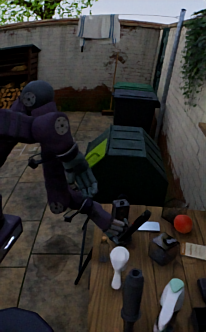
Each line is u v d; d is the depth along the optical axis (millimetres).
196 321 885
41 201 2592
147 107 2641
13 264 2034
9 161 3047
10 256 2077
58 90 4225
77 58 3788
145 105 2618
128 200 1603
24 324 1471
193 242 1189
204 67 1533
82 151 3437
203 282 1019
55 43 3431
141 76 4317
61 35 3330
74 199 882
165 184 1553
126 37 3623
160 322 685
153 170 1470
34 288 1938
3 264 2013
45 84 563
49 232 2329
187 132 1971
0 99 3915
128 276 661
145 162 1423
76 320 1853
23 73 3416
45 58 3625
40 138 565
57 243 2262
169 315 689
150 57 4022
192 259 1121
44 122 533
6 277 1945
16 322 1466
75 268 2131
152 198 1617
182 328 910
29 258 2111
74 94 4372
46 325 1501
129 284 656
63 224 2425
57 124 547
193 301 989
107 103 4663
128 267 1030
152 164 1442
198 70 1615
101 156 1374
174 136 2398
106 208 1230
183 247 1144
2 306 1787
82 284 2049
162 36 3400
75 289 2009
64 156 631
